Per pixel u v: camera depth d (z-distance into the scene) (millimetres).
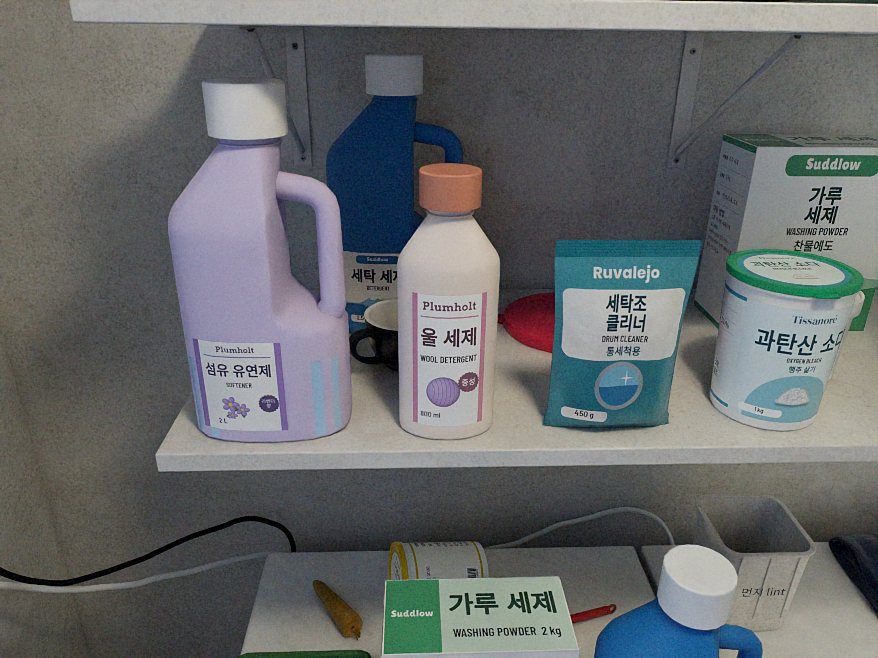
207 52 881
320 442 656
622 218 995
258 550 1218
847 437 675
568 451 652
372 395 738
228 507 1177
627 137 948
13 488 1055
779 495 1216
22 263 985
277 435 649
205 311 599
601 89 920
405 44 887
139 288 1008
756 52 909
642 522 1228
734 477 1196
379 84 769
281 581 1059
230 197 565
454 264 588
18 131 911
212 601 1262
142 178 943
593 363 636
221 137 556
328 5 487
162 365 1061
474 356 628
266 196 570
